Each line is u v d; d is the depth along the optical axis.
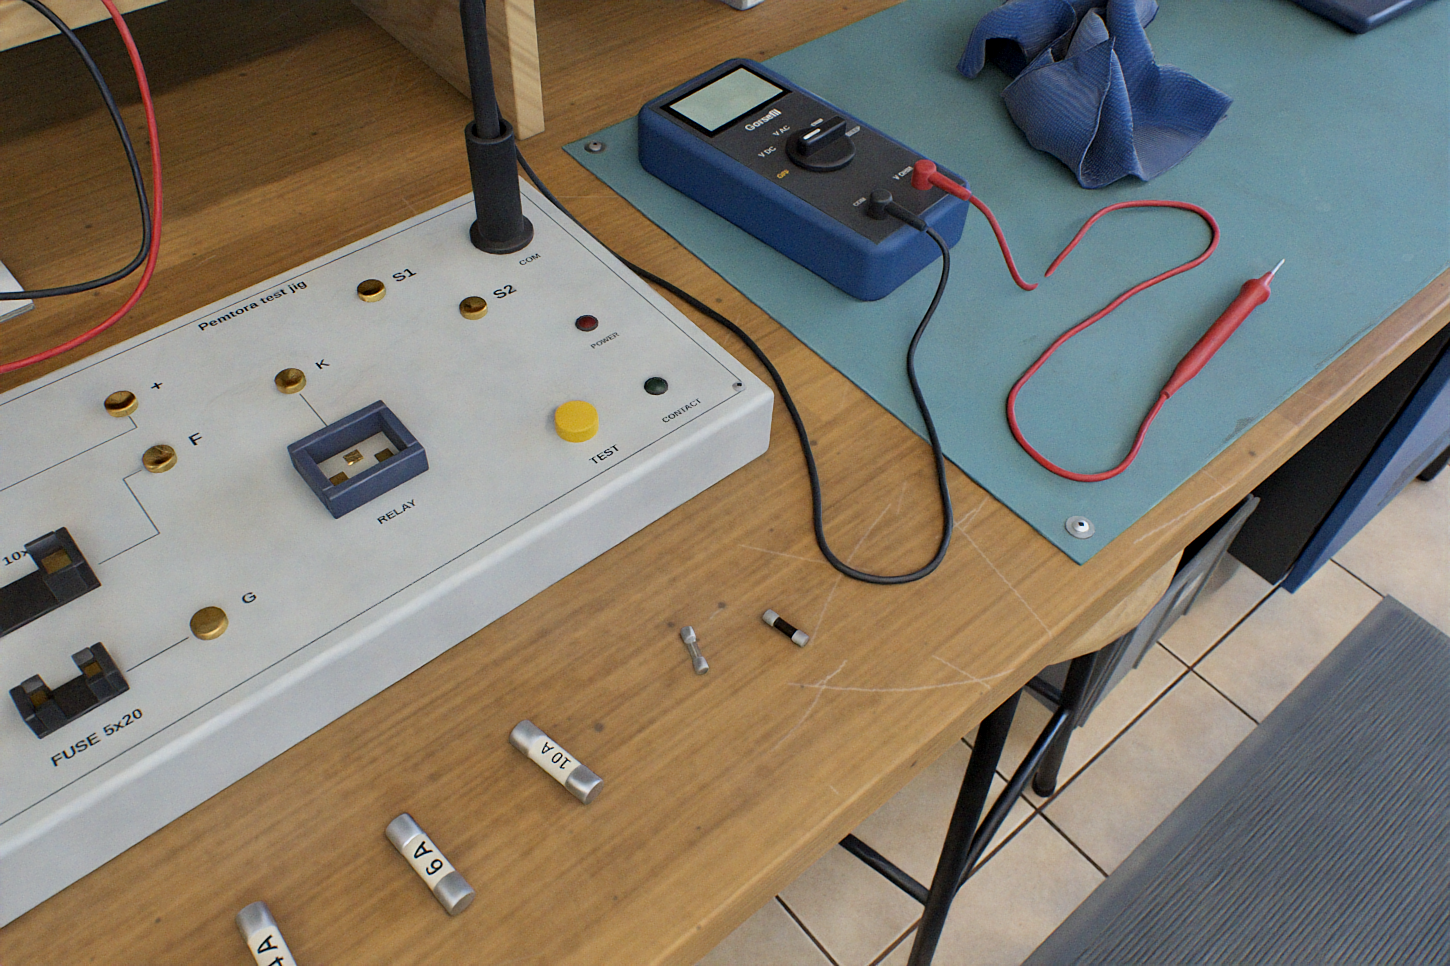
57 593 0.411
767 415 0.507
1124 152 0.656
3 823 0.364
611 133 0.684
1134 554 0.501
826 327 0.583
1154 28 0.789
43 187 0.633
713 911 0.395
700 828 0.414
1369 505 1.363
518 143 0.677
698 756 0.432
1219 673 1.470
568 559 0.471
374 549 0.438
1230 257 0.632
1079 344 0.582
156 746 0.383
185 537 0.438
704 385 0.500
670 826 0.414
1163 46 0.774
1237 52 0.773
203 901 0.390
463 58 0.682
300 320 0.516
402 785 0.420
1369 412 1.209
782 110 0.641
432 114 0.693
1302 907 1.276
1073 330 0.584
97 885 0.392
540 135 0.683
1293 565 1.426
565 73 0.727
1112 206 0.643
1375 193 0.676
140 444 0.466
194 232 0.614
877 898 1.268
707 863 0.406
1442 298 0.620
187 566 0.429
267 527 0.442
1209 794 1.359
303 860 0.401
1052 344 0.577
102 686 0.386
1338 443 1.255
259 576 0.428
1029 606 0.481
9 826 0.363
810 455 0.526
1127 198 0.663
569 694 0.446
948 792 1.351
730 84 0.654
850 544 0.498
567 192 0.649
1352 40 0.790
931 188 0.600
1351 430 1.235
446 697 0.443
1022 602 0.482
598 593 0.477
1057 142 0.665
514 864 0.403
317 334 0.511
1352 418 1.228
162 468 0.456
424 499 0.454
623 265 0.550
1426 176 0.689
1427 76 0.763
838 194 0.594
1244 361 0.579
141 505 0.446
